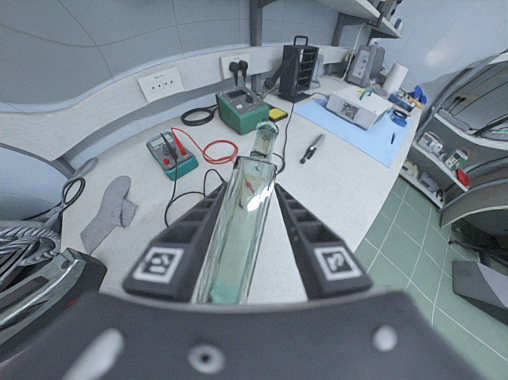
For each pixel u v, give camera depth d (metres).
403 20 0.871
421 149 1.197
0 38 0.192
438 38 0.803
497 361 0.627
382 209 1.310
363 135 0.485
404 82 1.219
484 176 0.914
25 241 0.213
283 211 0.104
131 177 0.347
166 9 0.270
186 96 0.512
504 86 0.750
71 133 0.261
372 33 0.912
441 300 0.758
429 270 0.926
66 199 0.292
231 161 0.387
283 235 0.273
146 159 0.387
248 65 0.493
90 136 0.357
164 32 0.320
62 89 0.233
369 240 1.130
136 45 0.295
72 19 0.202
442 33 0.787
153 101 0.376
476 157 0.937
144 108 0.439
